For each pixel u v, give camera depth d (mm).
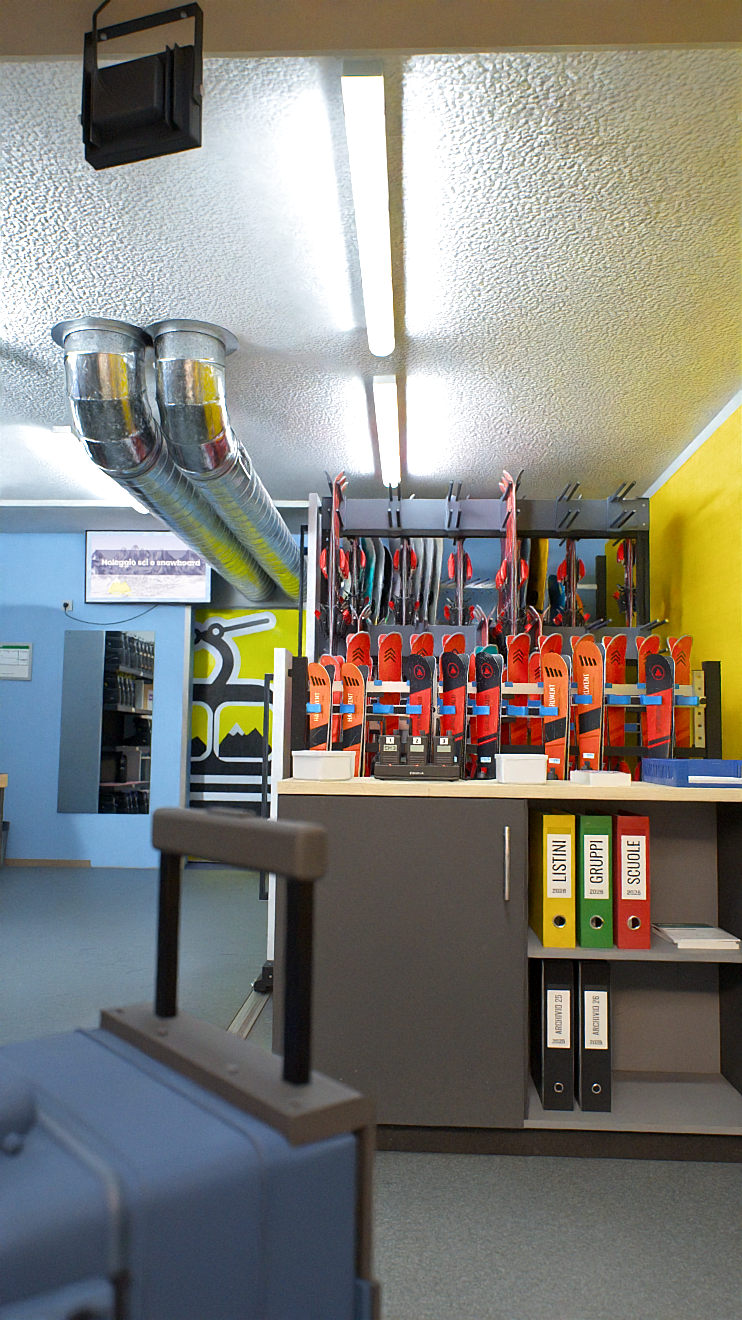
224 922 5161
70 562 7524
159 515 4867
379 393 4225
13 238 3110
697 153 2613
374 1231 1911
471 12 1810
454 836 2284
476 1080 2235
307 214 2944
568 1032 2314
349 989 2266
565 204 2868
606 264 3221
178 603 7366
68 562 7525
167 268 3293
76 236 3092
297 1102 687
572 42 1883
